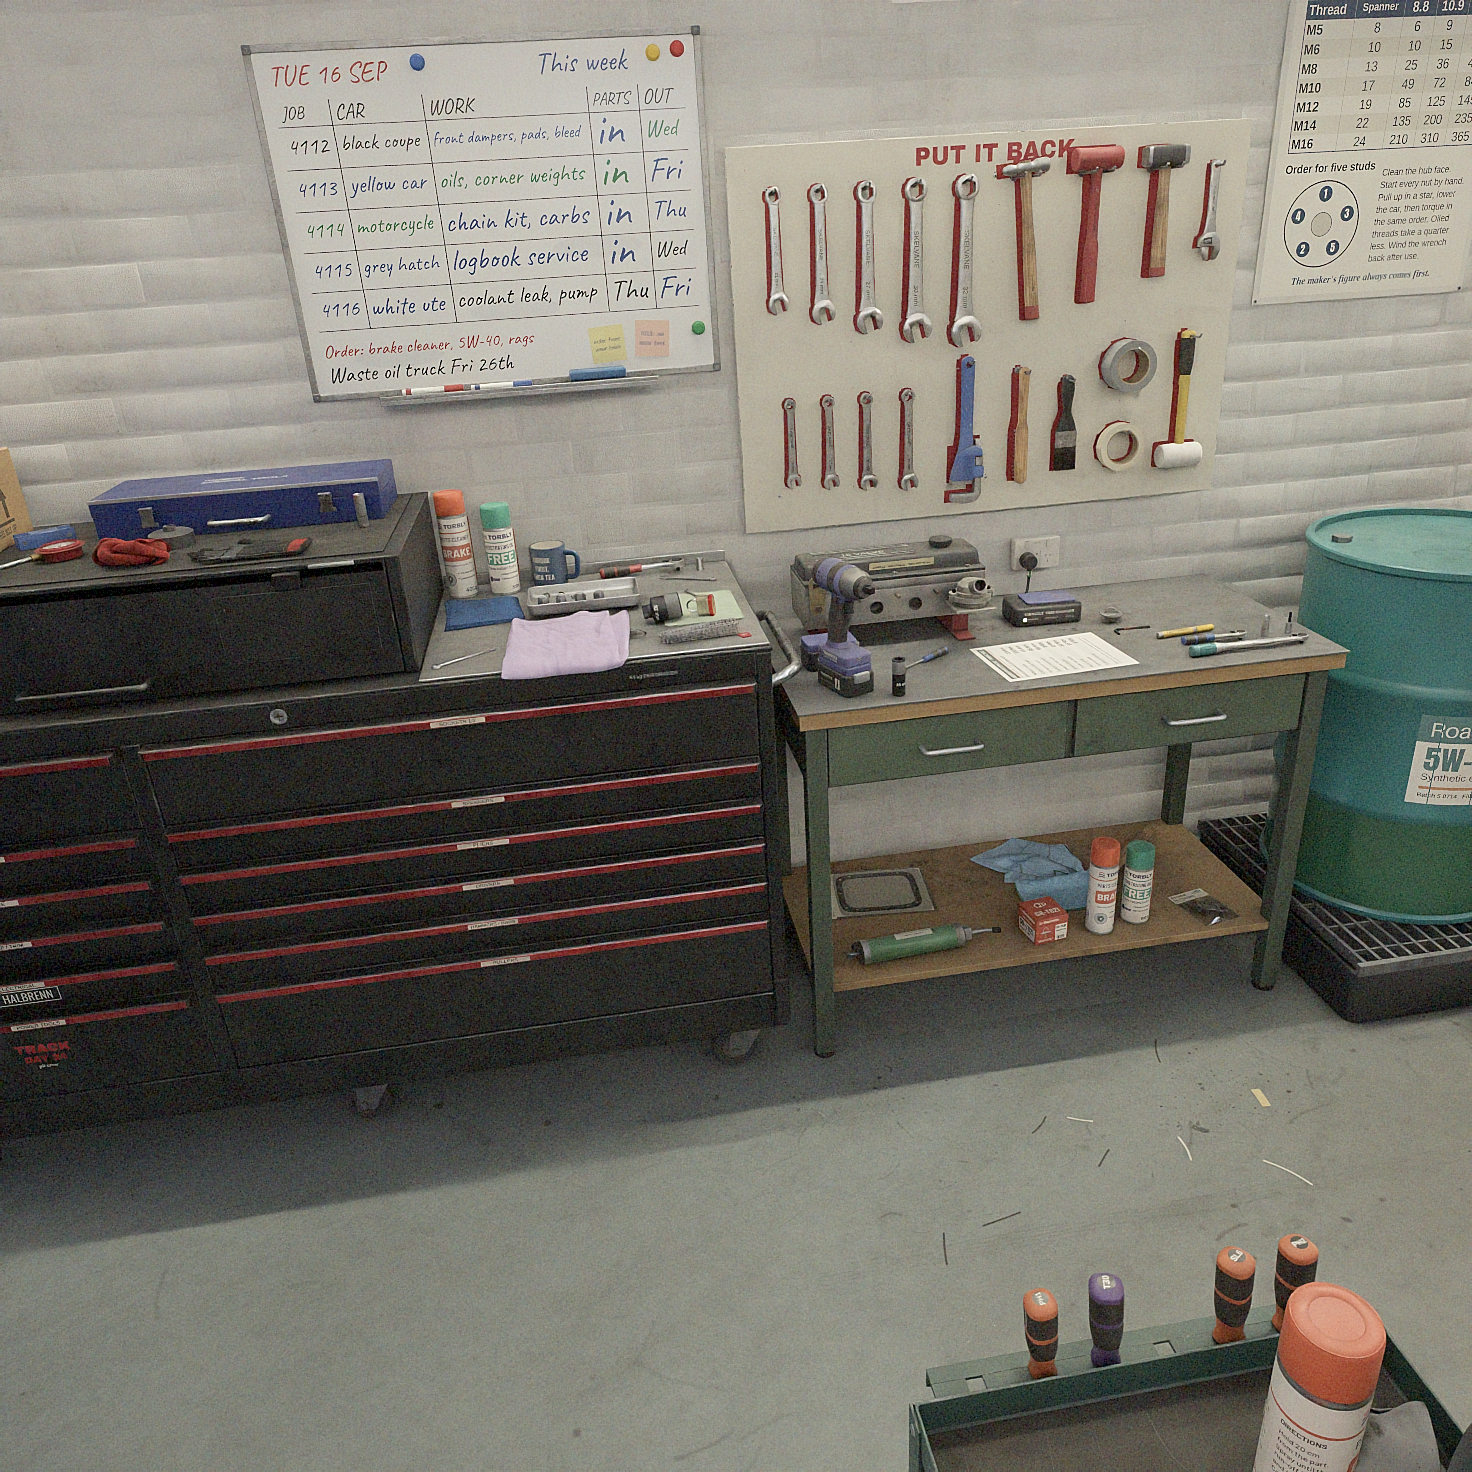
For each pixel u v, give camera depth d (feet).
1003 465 9.041
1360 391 9.362
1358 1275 6.756
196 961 7.430
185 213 7.584
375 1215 7.606
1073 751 8.056
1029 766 10.317
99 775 6.840
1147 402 9.016
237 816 7.109
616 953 7.912
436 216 7.774
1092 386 8.896
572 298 8.114
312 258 7.761
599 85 7.612
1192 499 9.518
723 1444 6.048
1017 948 8.812
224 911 7.252
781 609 9.347
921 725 7.768
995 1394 3.241
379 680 7.005
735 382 8.568
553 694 7.070
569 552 8.434
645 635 7.423
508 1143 8.136
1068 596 8.815
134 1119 7.842
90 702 6.863
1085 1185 7.489
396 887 7.398
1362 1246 6.938
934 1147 7.868
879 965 8.716
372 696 6.897
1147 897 8.921
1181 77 8.192
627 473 8.717
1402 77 8.405
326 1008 7.731
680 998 8.148
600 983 7.992
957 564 8.479
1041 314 8.612
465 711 7.009
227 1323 6.907
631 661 7.057
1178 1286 6.759
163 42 7.191
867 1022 9.119
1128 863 8.857
